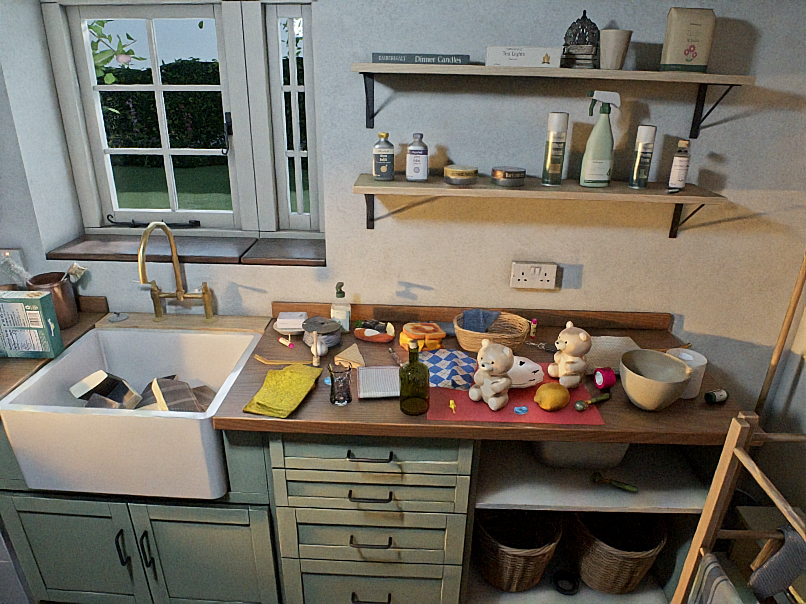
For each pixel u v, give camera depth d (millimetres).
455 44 1576
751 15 1516
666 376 1479
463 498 1478
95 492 1491
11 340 1599
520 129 1665
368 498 1495
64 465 1454
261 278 1888
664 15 1526
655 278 1843
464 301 1899
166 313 1946
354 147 1703
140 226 2126
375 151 1576
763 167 1684
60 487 1488
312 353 1690
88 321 1870
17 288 1815
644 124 1647
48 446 1429
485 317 1814
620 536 2019
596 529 2052
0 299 1546
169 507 1527
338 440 1413
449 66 1397
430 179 1651
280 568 1637
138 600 1691
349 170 1732
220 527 1558
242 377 1547
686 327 1912
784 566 1247
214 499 1535
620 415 1406
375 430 1366
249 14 1785
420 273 1863
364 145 1699
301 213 2104
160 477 1459
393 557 1575
